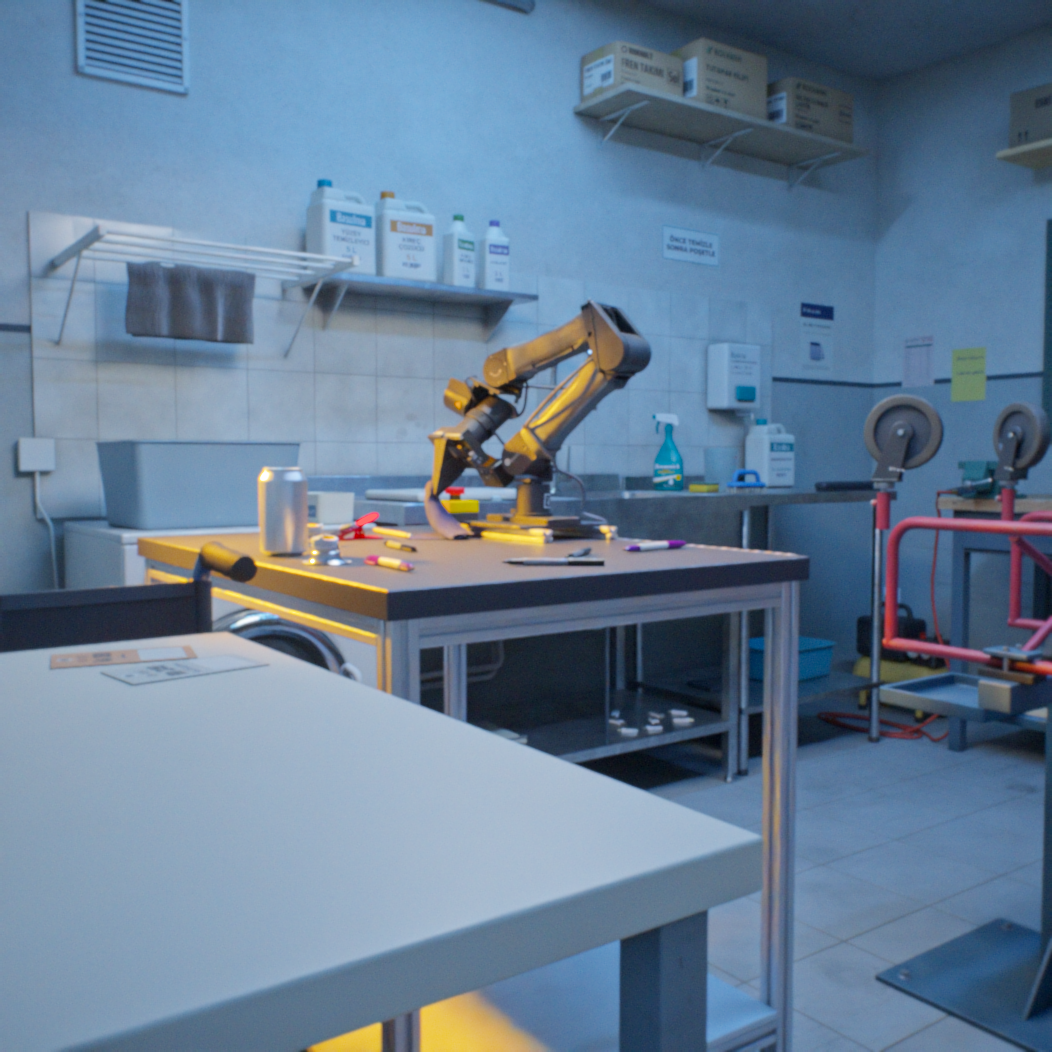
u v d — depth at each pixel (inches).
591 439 143.93
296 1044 14.72
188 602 49.82
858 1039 71.91
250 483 96.88
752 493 132.96
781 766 57.59
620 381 68.08
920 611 173.73
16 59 100.98
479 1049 54.46
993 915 91.55
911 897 95.34
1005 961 82.10
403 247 118.91
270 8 115.30
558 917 17.37
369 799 22.47
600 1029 56.38
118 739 27.31
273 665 37.21
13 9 100.64
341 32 120.27
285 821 21.09
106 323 106.56
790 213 165.67
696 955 20.09
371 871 18.52
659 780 130.26
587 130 141.51
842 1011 75.57
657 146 148.89
